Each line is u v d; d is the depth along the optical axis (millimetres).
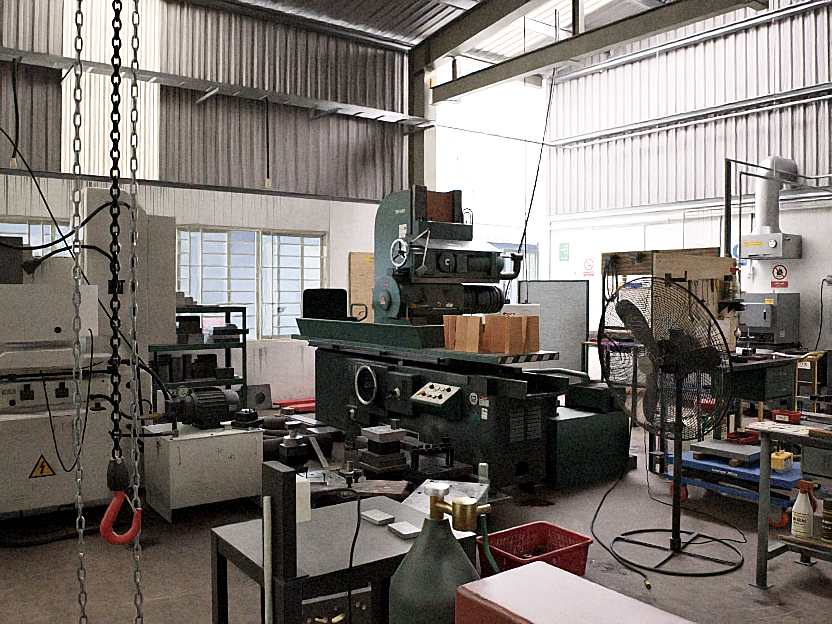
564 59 7242
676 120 9157
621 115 9937
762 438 3240
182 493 4169
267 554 1423
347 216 8861
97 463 4126
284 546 1397
